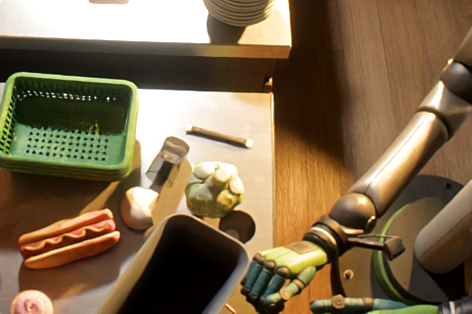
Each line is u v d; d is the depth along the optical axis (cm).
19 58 128.7
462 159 186.8
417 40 215.9
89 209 100.5
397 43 215.8
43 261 91.8
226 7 113.3
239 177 102.4
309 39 219.3
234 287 78.2
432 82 205.1
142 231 97.8
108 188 102.6
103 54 124.9
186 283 91.7
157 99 112.3
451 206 137.5
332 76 209.8
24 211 100.7
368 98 203.6
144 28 121.7
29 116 107.6
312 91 206.9
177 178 103.0
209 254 86.6
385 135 194.9
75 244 92.7
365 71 209.9
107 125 105.8
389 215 173.8
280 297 76.7
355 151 192.5
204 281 91.7
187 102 111.6
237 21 115.0
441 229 140.9
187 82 130.6
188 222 85.0
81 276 93.6
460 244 134.9
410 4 225.7
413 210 164.7
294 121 200.6
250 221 91.7
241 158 104.4
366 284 161.8
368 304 62.5
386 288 157.9
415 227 161.5
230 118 109.1
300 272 80.9
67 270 94.3
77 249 92.4
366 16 223.7
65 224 94.6
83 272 94.0
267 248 94.6
